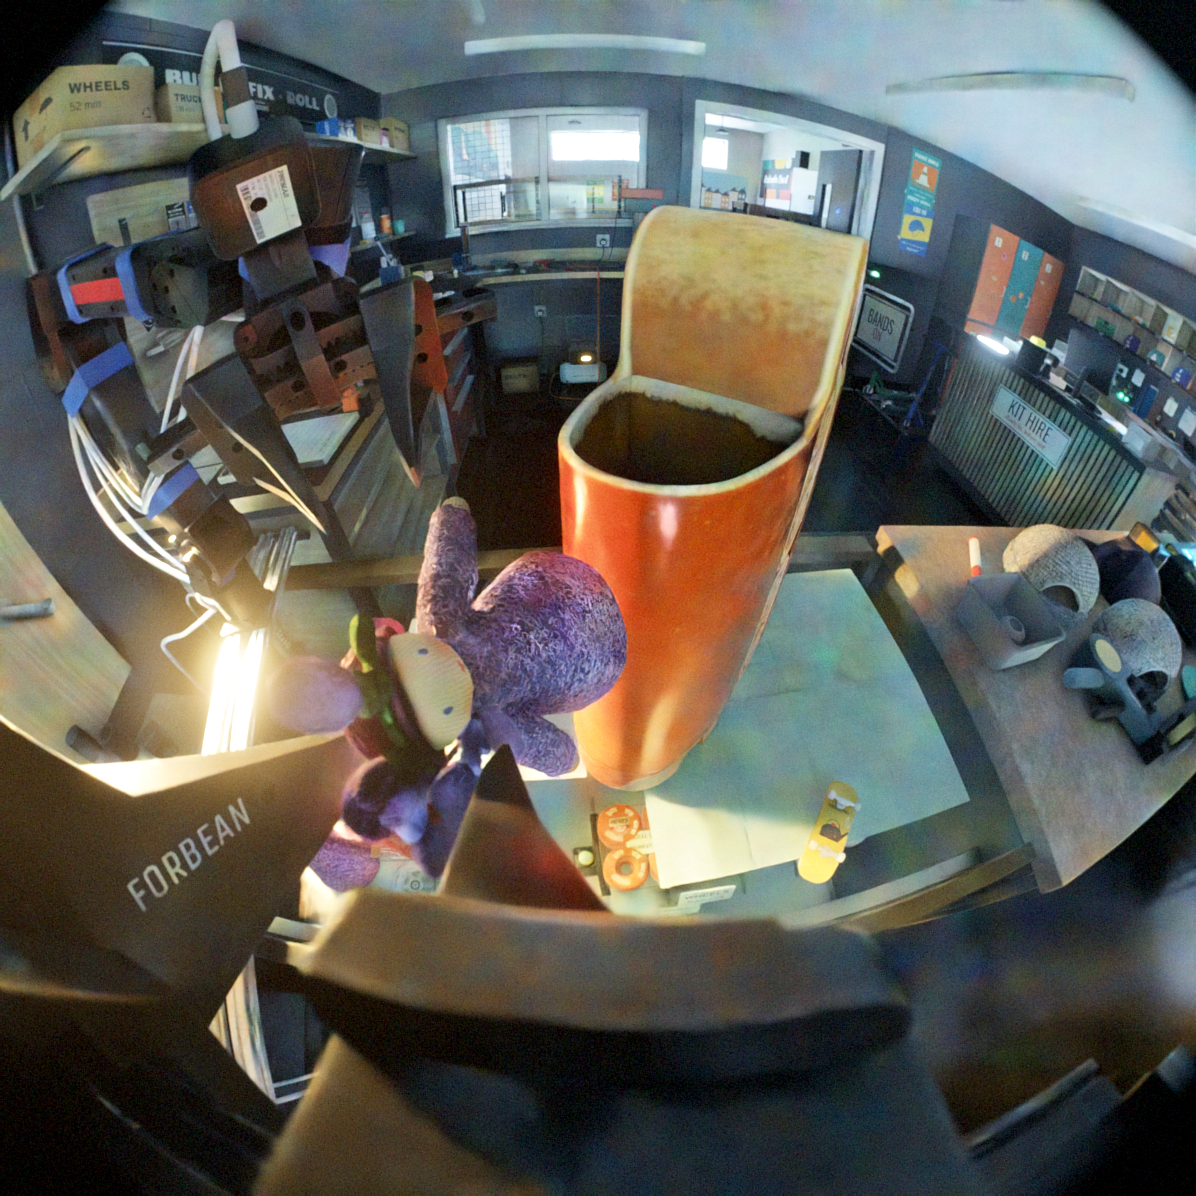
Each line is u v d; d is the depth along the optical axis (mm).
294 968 825
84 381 210
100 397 231
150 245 137
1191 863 691
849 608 502
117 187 446
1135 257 1564
